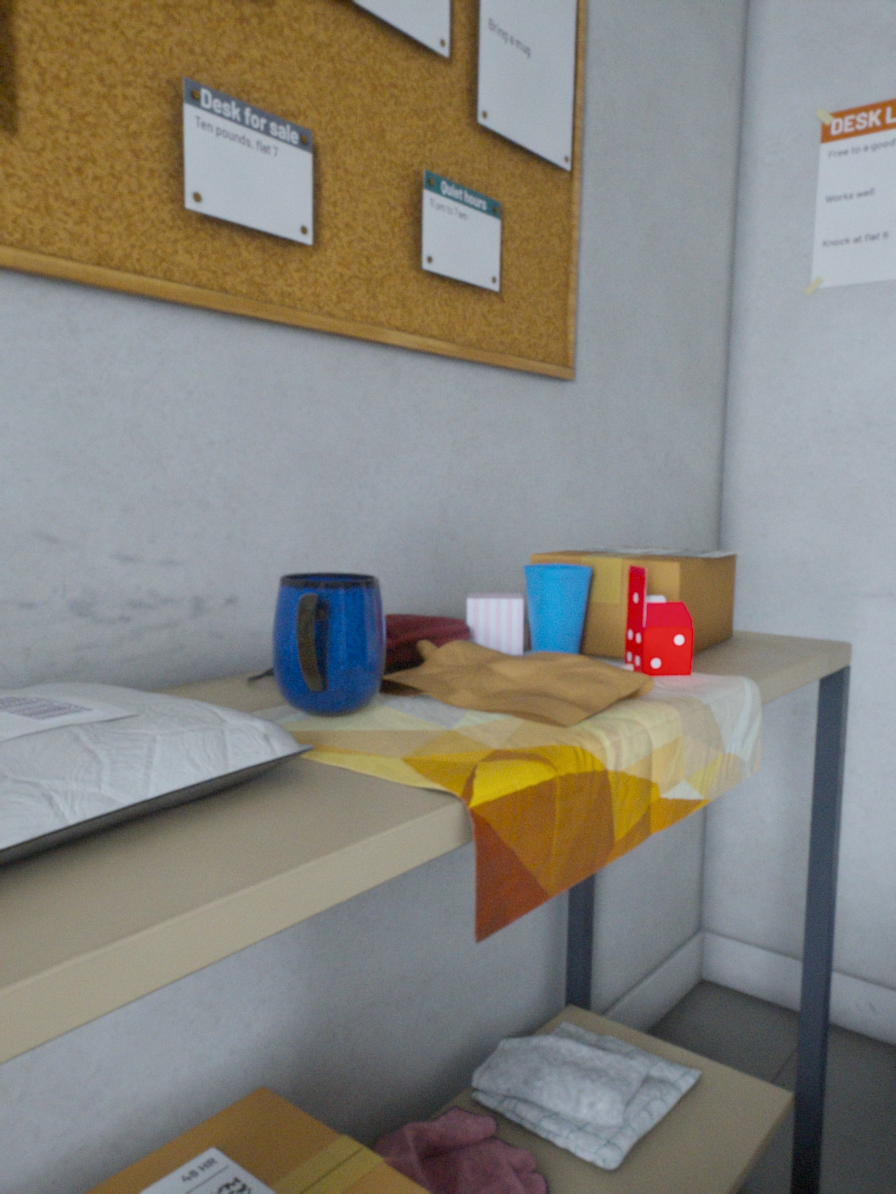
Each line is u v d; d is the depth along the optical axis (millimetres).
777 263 1768
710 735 837
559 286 1327
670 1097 1229
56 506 776
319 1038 1077
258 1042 1003
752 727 917
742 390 1825
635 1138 1153
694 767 811
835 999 1795
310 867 469
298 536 988
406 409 1106
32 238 735
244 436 922
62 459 777
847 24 1667
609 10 1385
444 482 1173
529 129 1213
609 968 1643
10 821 442
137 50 792
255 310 902
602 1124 1160
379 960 1150
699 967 1940
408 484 1120
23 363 745
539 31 1213
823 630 1767
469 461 1210
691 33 1595
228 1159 808
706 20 1634
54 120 741
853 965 1782
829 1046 1730
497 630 1061
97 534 807
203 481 888
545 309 1304
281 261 930
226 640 925
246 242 895
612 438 1499
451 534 1193
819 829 1223
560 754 660
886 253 1654
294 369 965
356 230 1007
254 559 944
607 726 733
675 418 1671
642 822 740
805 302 1743
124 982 389
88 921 402
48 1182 823
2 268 721
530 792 614
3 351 732
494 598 1063
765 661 1056
